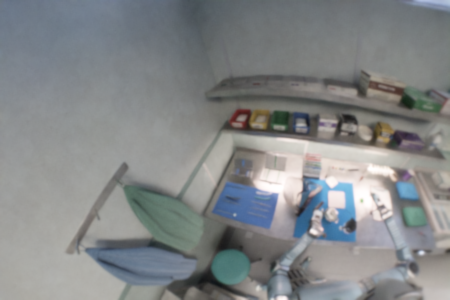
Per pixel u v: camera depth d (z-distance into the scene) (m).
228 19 0.624
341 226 0.588
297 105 0.904
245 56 0.800
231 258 0.936
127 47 0.383
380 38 0.283
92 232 0.329
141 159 0.579
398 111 0.307
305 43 0.564
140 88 0.510
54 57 0.157
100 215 0.377
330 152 1.028
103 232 0.376
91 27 0.218
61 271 0.165
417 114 0.240
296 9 0.429
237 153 1.410
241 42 0.730
